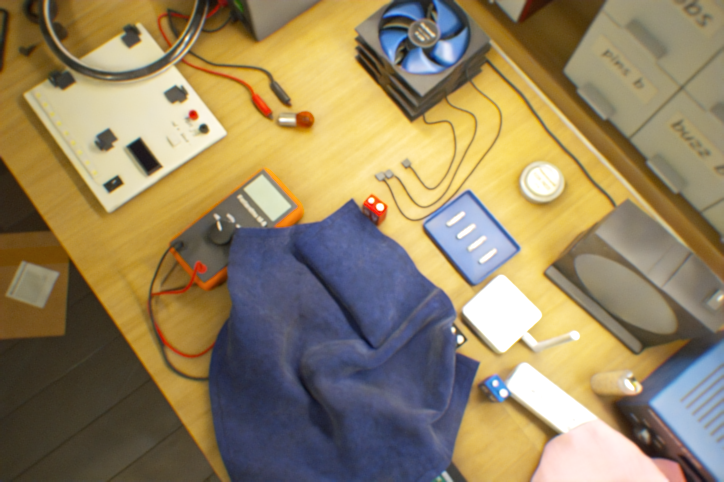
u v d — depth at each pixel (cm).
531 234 76.3
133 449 152.0
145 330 73.5
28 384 156.0
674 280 59.4
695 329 60.2
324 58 82.6
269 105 80.9
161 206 77.4
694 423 62.1
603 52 39.2
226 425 69.7
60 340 158.8
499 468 69.4
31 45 83.2
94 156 77.8
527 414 70.9
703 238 41.0
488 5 45.5
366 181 78.2
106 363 157.3
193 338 73.2
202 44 83.2
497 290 72.7
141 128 78.8
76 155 77.9
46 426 153.5
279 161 78.9
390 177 77.9
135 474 150.6
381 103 81.0
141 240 76.3
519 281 74.8
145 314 73.9
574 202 77.4
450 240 76.0
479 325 71.7
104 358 157.6
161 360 72.6
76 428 153.3
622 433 70.4
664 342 67.2
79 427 153.4
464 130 79.9
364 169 78.6
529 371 69.3
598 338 73.1
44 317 159.9
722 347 64.0
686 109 36.4
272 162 78.9
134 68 79.3
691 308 58.7
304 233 73.8
